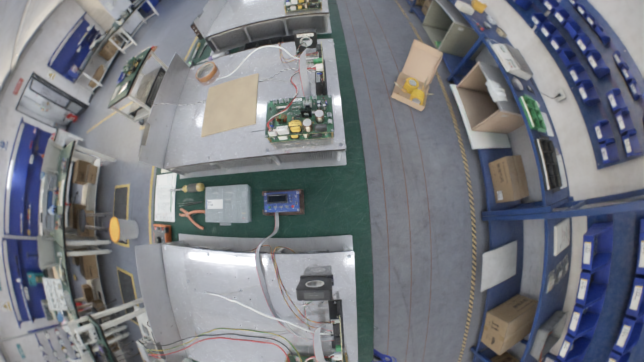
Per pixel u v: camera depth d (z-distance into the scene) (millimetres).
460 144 1435
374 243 1291
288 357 337
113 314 928
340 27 712
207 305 377
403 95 1524
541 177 671
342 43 685
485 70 981
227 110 481
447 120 1481
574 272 468
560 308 448
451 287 1196
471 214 1313
